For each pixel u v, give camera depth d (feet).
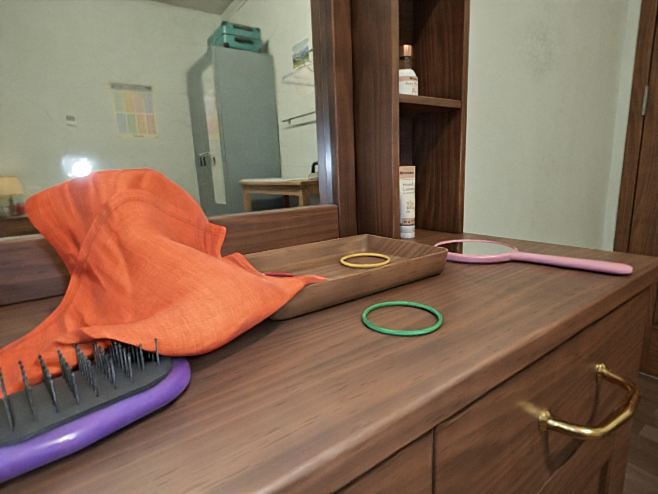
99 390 0.603
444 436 0.782
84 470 0.530
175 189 1.033
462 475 0.848
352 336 0.919
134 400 0.606
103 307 0.869
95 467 0.534
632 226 4.578
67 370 0.594
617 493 1.691
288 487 0.501
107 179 0.871
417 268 1.303
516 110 3.247
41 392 0.608
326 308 1.114
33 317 1.145
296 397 0.679
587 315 1.064
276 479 0.500
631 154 4.472
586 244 4.572
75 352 0.680
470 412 0.831
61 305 0.927
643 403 4.155
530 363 0.892
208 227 1.200
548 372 1.054
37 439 0.520
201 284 0.777
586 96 4.011
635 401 1.121
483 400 0.858
